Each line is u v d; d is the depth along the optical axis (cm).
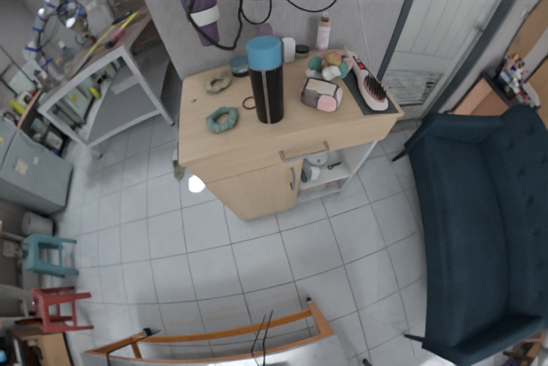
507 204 56.6
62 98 115.2
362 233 106.5
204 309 91.0
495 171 66.2
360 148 74.8
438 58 76.7
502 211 59.6
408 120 140.0
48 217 111.9
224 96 49.0
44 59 50.2
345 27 51.9
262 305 92.5
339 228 108.4
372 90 42.3
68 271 83.4
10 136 49.8
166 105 155.3
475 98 101.0
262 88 33.7
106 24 132.3
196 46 47.1
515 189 51.8
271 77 31.4
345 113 45.4
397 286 92.1
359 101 46.8
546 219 30.9
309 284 96.6
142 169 128.5
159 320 86.2
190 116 46.7
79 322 75.1
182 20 37.5
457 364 32.3
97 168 132.0
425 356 68.9
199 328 86.0
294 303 92.6
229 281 98.1
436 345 49.0
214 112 44.2
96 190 122.8
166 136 139.8
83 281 90.8
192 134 44.2
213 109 47.2
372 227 107.6
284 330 86.3
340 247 104.0
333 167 92.8
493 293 45.2
